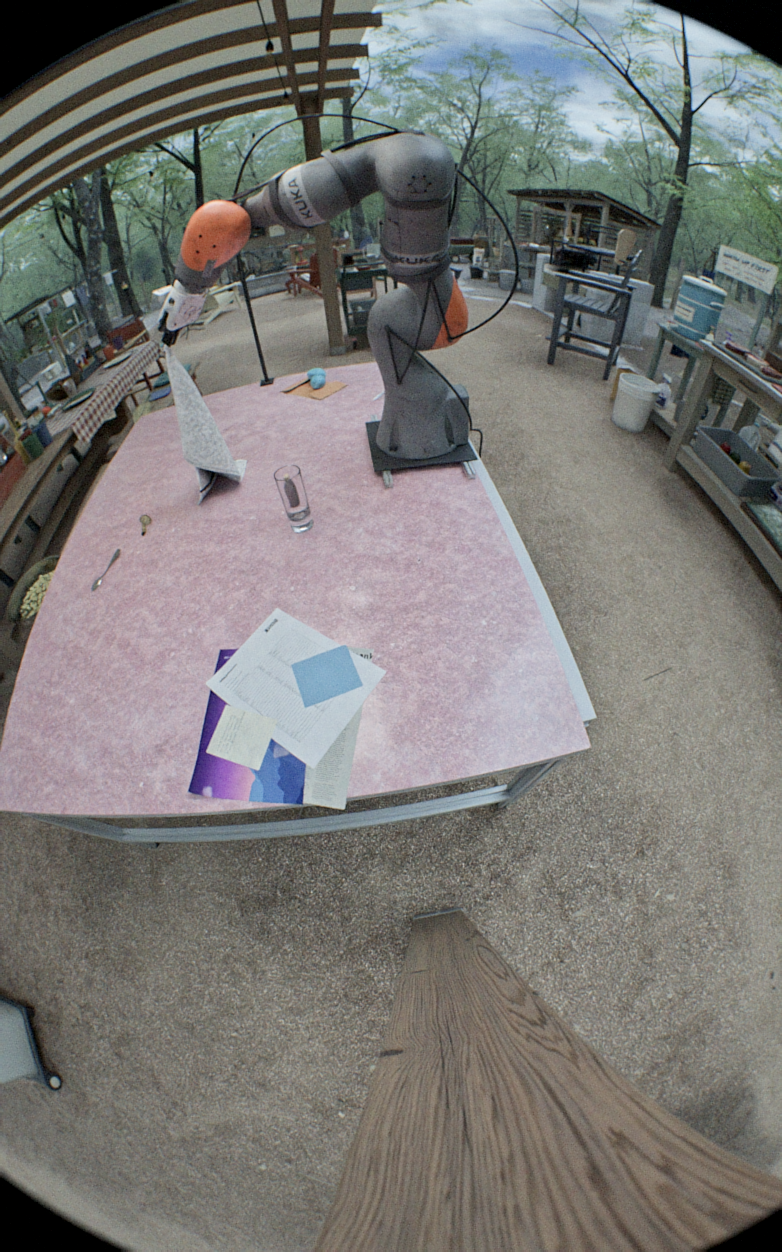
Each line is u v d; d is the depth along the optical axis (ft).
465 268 22.645
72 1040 2.154
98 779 2.031
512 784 3.343
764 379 4.188
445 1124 0.332
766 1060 1.788
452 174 1.233
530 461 7.358
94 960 2.924
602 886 3.550
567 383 9.610
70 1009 2.434
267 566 2.905
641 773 4.184
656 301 18.780
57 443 4.548
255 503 3.324
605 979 2.983
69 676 2.435
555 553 6.014
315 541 3.023
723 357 4.697
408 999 1.056
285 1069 2.508
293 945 3.328
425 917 3.244
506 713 2.252
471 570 2.819
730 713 4.482
